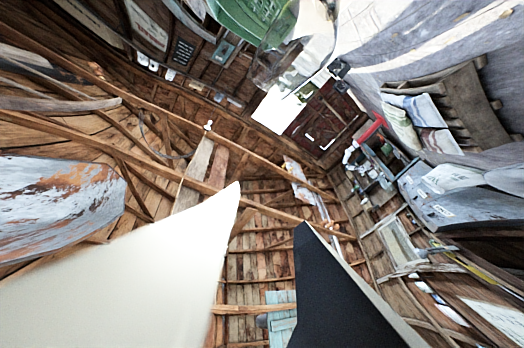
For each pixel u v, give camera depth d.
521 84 0.879
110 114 2.059
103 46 2.204
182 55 2.449
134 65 2.361
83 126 1.706
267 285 2.795
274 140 4.150
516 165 0.882
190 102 3.260
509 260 1.783
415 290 2.087
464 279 1.871
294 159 4.766
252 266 3.084
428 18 0.835
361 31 1.110
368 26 1.038
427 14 0.829
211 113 3.538
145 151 2.532
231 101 3.135
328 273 0.062
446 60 0.906
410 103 1.062
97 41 2.178
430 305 1.970
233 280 2.732
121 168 1.421
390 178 2.746
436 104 1.000
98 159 1.682
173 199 2.672
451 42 0.850
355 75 2.057
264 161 3.037
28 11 2.071
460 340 1.793
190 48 2.382
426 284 1.902
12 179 0.922
